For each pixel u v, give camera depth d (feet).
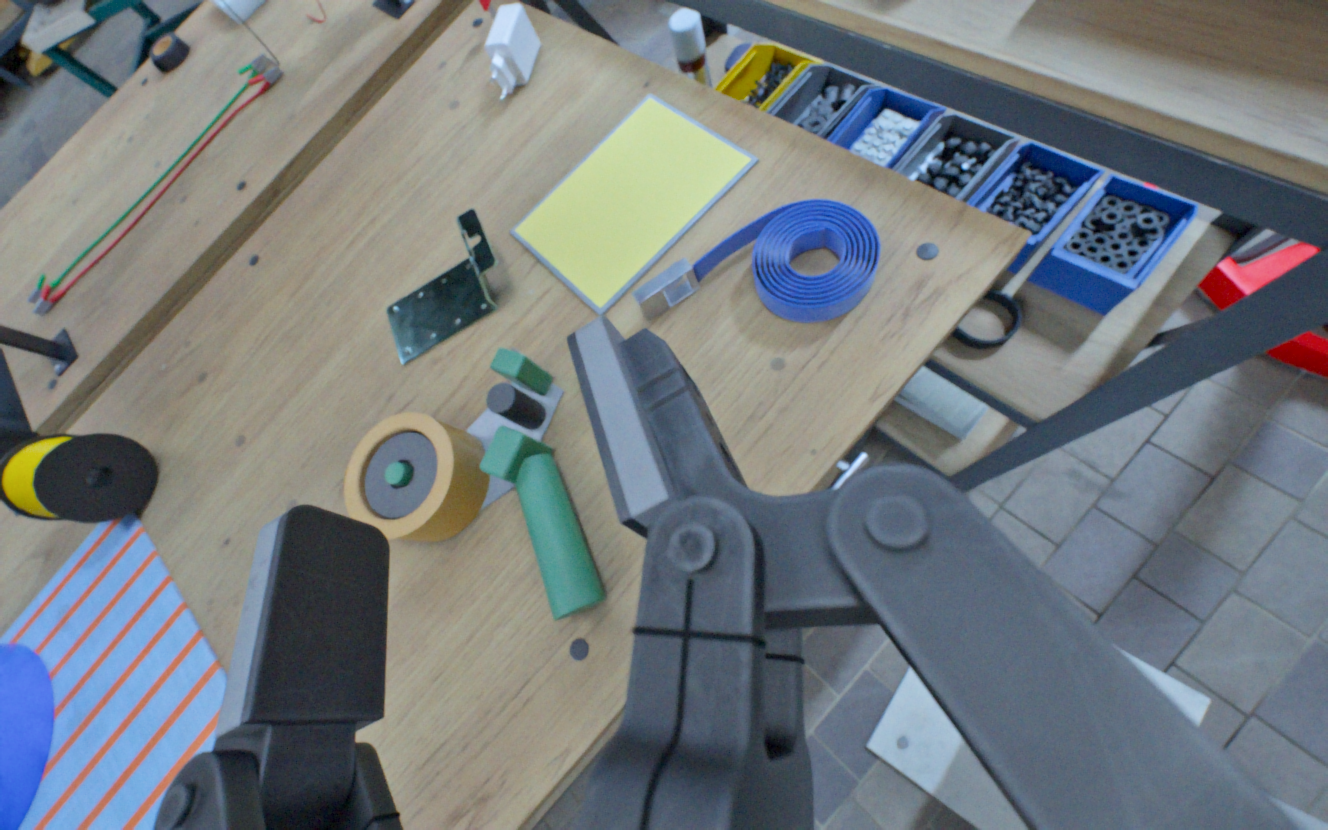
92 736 1.481
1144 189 2.058
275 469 1.598
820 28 1.299
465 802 1.152
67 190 2.497
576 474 1.311
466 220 1.459
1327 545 2.956
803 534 0.169
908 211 1.271
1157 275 2.057
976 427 3.277
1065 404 2.014
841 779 3.263
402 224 1.765
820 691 3.435
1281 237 3.190
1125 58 0.994
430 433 1.272
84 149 2.573
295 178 2.114
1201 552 3.100
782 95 2.521
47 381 2.075
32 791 1.466
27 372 2.134
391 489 1.267
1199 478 3.207
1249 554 3.037
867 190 1.318
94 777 1.438
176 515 1.658
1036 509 3.396
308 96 2.156
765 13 1.380
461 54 1.951
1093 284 1.977
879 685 3.352
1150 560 3.156
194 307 1.951
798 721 0.187
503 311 1.532
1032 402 2.048
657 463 0.196
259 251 1.941
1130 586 3.145
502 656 1.226
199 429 1.746
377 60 2.093
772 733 0.185
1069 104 1.044
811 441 1.173
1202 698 2.882
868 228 1.195
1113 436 3.396
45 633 1.654
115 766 1.429
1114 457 3.360
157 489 1.717
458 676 1.241
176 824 0.202
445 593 1.315
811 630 3.559
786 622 0.184
